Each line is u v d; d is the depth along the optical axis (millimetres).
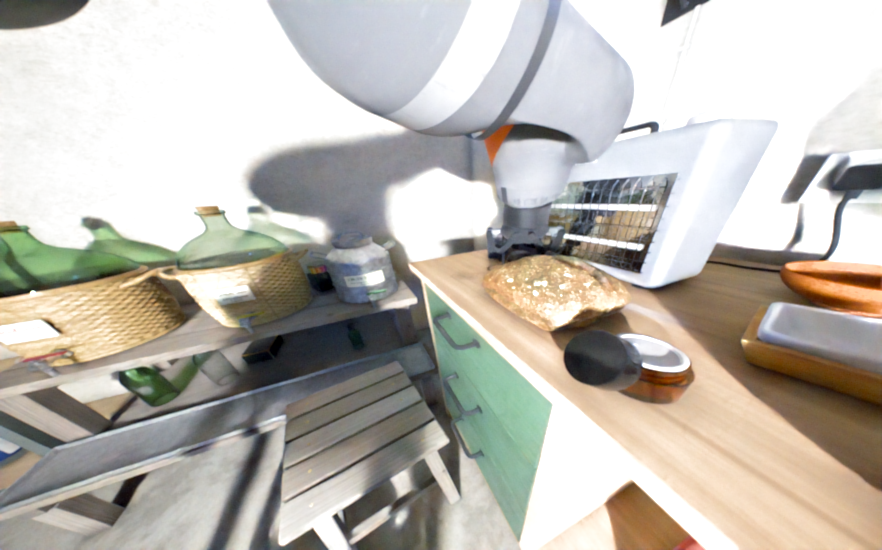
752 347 191
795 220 375
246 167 869
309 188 971
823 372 168
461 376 538
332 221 1060
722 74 396
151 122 738
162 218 849
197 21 684
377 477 438
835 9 301
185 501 724
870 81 295
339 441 513
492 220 1149
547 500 326
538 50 145
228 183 871
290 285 786
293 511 399
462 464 764
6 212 715
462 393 582
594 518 559
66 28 615
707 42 400
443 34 117
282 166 907
